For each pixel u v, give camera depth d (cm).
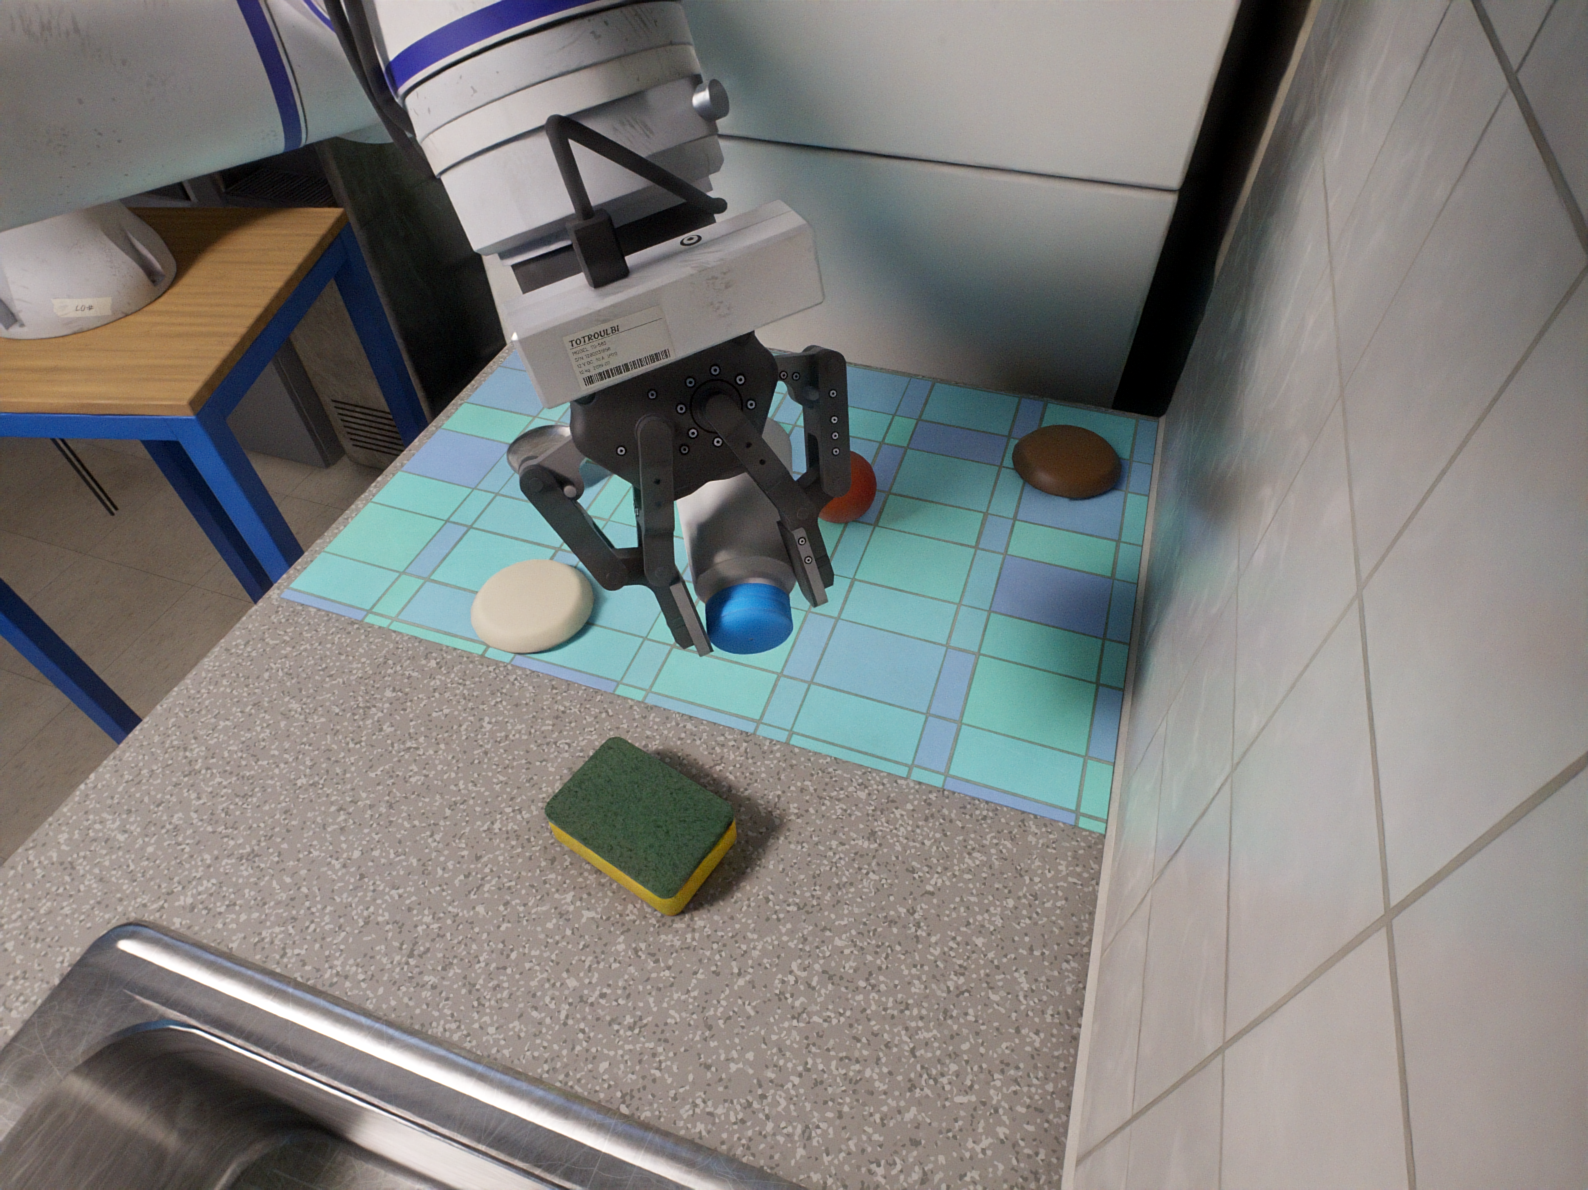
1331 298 36.0
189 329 92.7
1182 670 45.8
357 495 211.1
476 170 27.9
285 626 64.9
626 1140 42.8
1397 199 31.0
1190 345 81.1
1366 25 42.0
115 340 91.6
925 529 70.1
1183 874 36.1
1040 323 81.6
